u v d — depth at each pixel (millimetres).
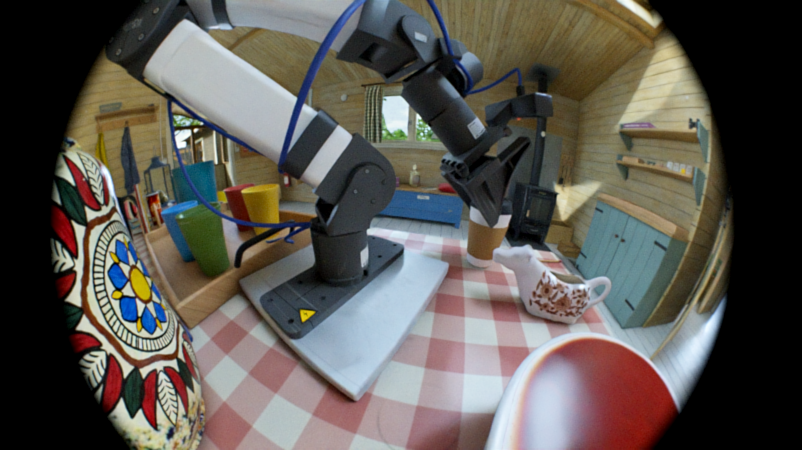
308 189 3290
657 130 406
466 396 107
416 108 196
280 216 417
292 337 134
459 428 84
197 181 293
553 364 66
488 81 1897
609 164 1200
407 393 114
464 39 1309
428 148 2475
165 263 204
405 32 118
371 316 169
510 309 193
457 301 213
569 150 1866
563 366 62
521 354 135
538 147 1767
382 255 256
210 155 4460
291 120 91
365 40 121
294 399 98
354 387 103
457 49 135
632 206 745
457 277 258
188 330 120
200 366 93
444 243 357
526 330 161
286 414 85
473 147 200
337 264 184
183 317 116
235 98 92
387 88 2282
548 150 1963
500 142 2151
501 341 154
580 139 1690
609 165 1202
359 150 151
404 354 149
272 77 2049
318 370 117
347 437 78
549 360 69
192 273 201
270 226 187
